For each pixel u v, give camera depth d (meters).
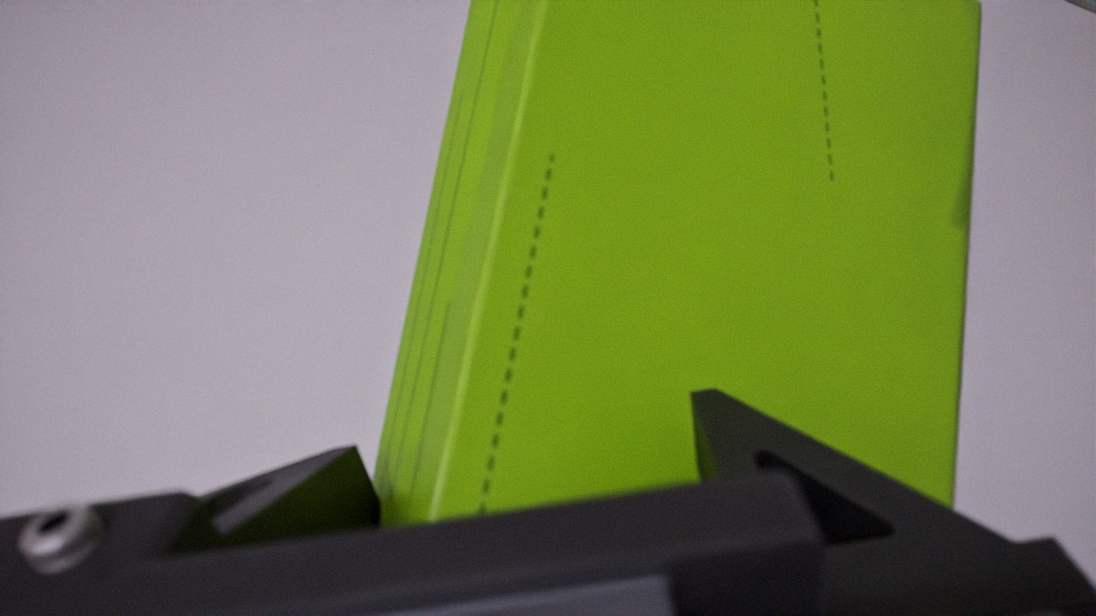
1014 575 0.071
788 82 0.137
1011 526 0.221
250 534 0.077
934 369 0.145
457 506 0.099
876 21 0.150
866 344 0.138
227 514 0.080
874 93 0.147
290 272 0.303
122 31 0.444
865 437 0.135
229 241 0.317
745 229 0.128
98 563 0.061
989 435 0.242
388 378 0.266
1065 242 0.298
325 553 0.057
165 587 0.057
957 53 0.162
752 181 0.130
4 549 0.065
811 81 0.140
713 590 0.053
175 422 0.257
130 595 0.057
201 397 0.264
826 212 0.137
